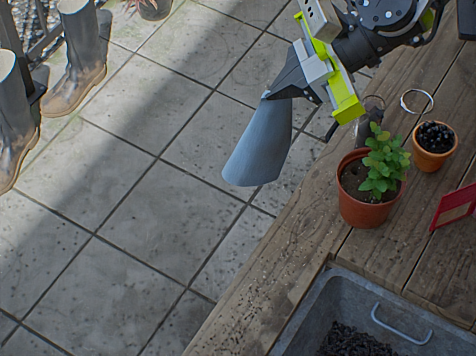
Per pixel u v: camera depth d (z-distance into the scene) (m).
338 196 1.106
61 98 2.310
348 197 1.013
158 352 1.894
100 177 2.200
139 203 2.149
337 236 1.067
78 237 2.084
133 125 2.311
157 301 1.974
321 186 1.116
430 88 1.227
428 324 1.017
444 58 1.266
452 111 1.200
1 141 2.151
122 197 2.163
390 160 0.957
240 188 2.179
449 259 1.046
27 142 2.225
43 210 2.135
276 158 1.025
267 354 0.977
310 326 1.036
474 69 1.252
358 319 1.076
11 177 2.167
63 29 2.191
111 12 2.596
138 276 2.016
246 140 0.976
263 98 0.935
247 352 0.968
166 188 2.179
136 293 1.987
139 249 2.064
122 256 2.051
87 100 2.370
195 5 2.617
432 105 1.203
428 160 1.095
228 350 0.970
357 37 0.864
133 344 1.906
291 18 2.583
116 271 2.024
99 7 2.609
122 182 2.191
